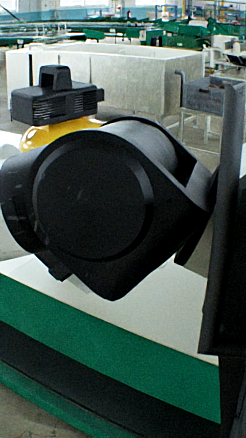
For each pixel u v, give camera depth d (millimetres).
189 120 5162
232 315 321
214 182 344
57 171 300
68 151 295
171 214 298
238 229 302
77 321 1127
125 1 20977
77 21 11525
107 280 321
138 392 1498
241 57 7481
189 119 5156
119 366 1107
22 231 372
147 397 1476
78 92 1648
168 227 302
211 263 288
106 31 11167
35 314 1220
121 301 1124
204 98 4017
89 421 1398
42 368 1593
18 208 367
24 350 1675
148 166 293
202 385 974
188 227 305
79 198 302
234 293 316
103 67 4684
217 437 1304
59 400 1479
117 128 338
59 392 1494
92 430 1381
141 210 295
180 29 8337
